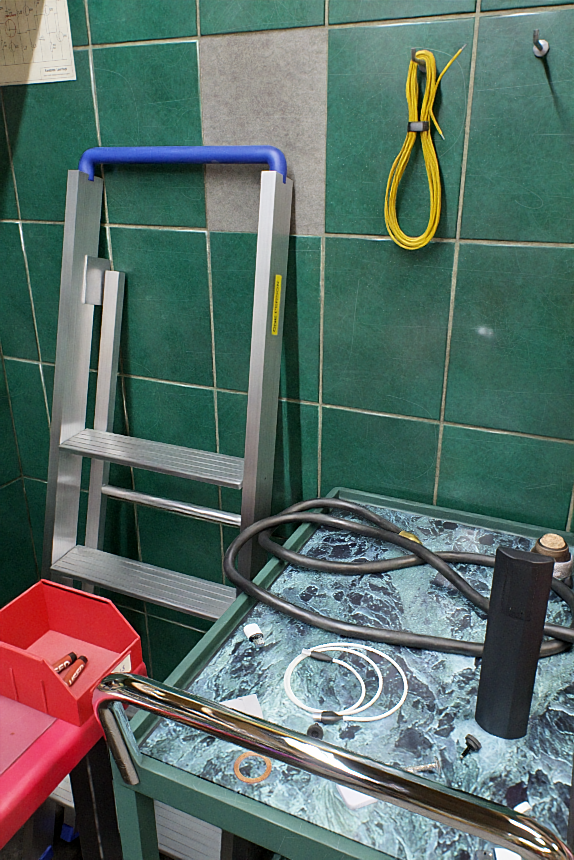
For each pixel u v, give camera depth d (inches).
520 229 35.23
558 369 36.80
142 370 48.90
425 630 31.67
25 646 29.44
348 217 38.80
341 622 31.26
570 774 24.28
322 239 39.98
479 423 39.69
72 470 47.30
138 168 43.44
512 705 25.08
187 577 45.29
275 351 40.11
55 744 24.89
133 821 25.71
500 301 36.87
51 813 52.44
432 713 26.94
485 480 40.76
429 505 42.03
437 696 27.79
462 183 35.72
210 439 48.44
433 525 40.71
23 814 23.28
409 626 31.94
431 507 41.79
